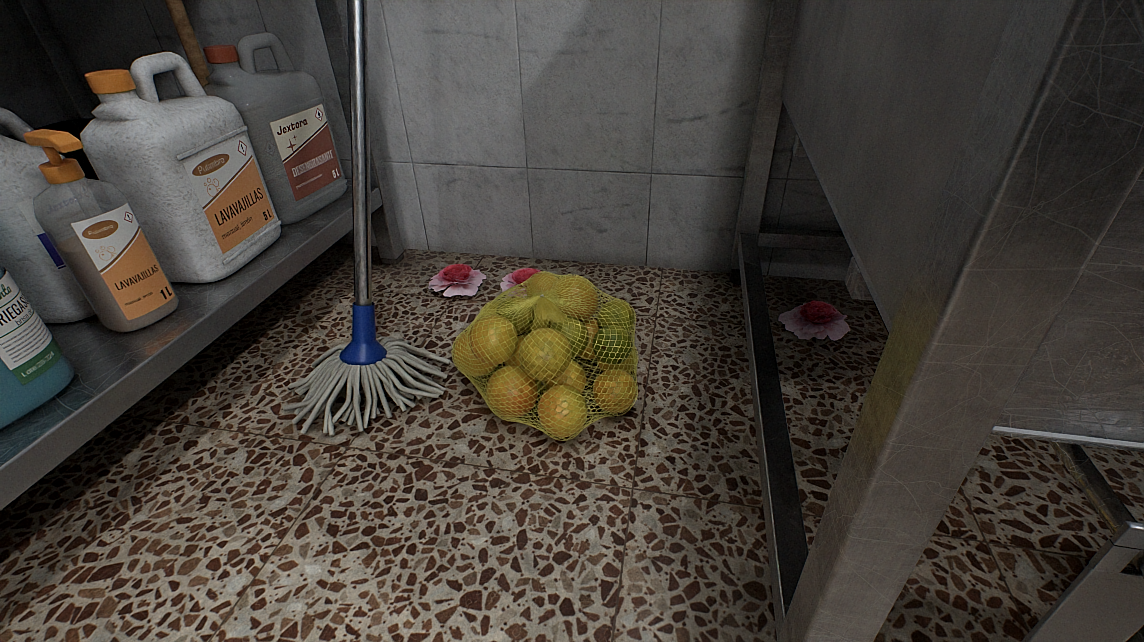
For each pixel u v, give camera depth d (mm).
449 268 1121
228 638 566
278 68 1104
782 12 840
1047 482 698
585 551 633
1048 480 700
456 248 1257
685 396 844
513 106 1051
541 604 584
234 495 713
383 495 706
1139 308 240
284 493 713
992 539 635
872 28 464
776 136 940
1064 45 168
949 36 321
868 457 286
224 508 697
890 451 267
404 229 1257
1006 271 208
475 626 567
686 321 1010
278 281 859
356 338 821
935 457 264
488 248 1240
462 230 1227
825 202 1035
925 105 343
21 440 554
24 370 569
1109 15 162
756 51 920
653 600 585
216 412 843
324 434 798
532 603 585
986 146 202
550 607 581
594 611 577
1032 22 183
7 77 1133
